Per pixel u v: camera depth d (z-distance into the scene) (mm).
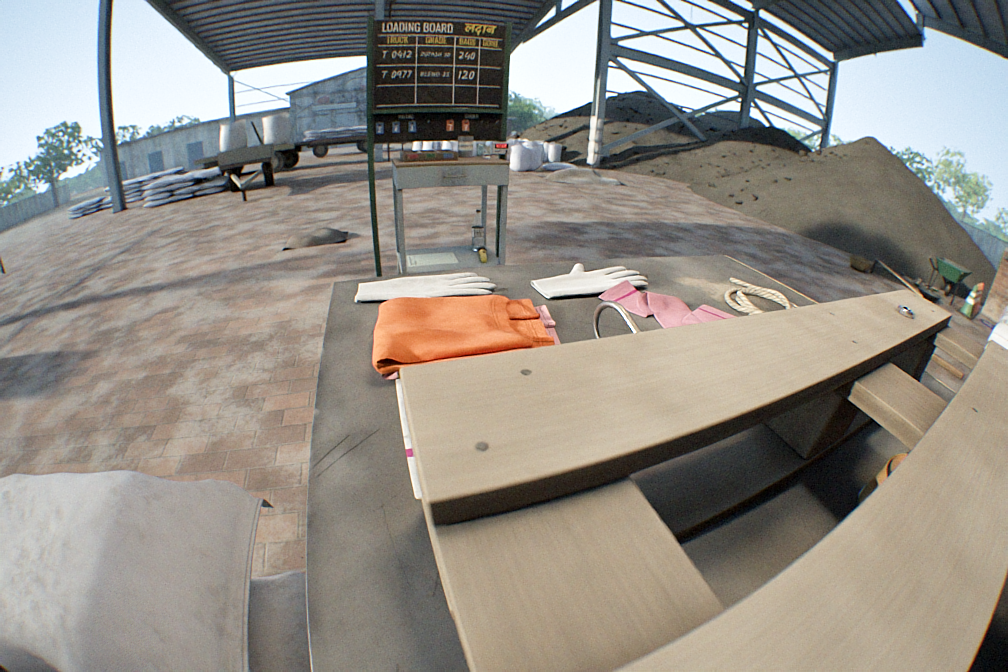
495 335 498
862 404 256
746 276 867
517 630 117
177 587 388
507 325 551
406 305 554
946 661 56
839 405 283
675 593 128
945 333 373
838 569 108
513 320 569
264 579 774
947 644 62
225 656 371
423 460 163
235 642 408
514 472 161
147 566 373
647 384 220
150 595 341
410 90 2039
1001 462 134
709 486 301
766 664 82
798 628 91
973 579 80
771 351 261
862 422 366
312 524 269
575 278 739
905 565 100
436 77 2046
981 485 124
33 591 207
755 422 212
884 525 121
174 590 379
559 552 147
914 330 321
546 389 213
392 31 1809
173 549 430
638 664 90
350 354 490
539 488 163
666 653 92
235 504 615
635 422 191
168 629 323
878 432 375
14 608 164
